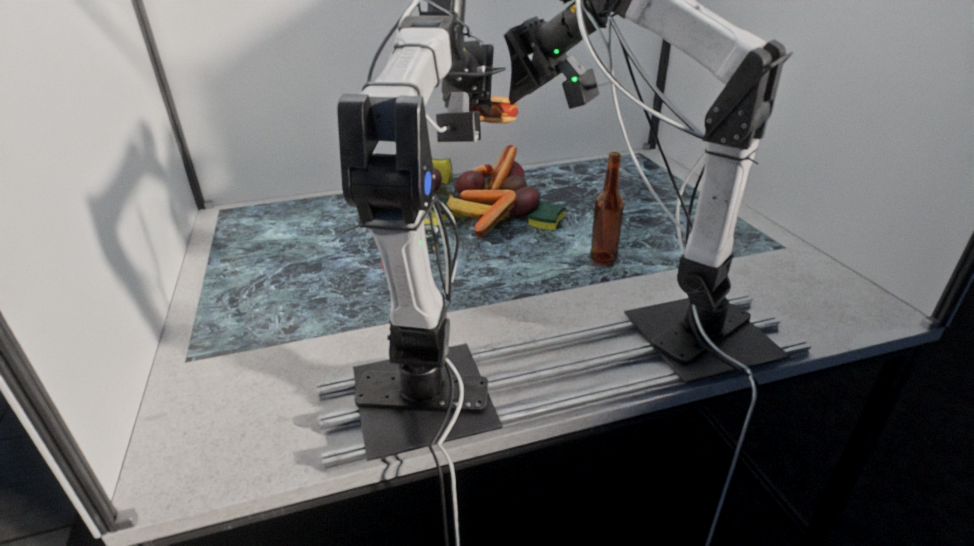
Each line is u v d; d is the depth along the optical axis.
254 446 0.826
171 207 1.266
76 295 0.755
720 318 0.934
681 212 1.432
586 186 1.581
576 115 1.699
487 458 0.862
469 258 1.263
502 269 1.221
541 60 0.920
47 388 0.648
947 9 0.934
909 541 1.622
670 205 1.467
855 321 1.043
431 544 1.643
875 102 1.080
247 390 0.924
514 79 0.961
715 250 0.876
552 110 1.669
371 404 0.845
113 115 1.008
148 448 0.827
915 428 1.969
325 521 1.713
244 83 1.399
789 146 1.295
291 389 0.924
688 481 1.805
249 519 0.783
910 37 0.998
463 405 0.836
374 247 1.314
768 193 1.380
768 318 1.024
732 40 0.740
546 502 1.751
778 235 1.322
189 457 0.812
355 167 0.611
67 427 0.638
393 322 0.785
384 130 0.633
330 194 1.575
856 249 1.172
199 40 1.326
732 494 1.762
